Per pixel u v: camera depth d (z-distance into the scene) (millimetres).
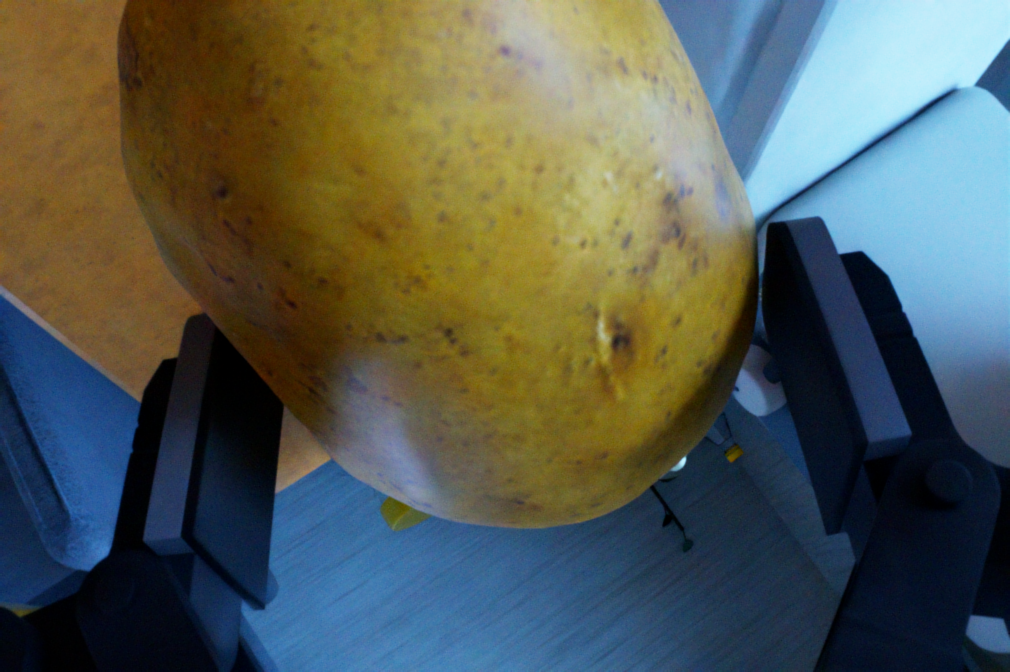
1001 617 91
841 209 305
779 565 1799
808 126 252
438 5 71
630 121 83
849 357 97
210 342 115
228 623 104
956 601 76
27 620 96
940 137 318
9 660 87
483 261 80
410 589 1775
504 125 75
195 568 98
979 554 78
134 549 94
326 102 71
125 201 231
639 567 1797
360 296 81
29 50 169
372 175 74
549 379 92
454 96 73
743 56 226
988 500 82
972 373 285
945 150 316
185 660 85
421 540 1810
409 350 86
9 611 91
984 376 284
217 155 75
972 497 82
